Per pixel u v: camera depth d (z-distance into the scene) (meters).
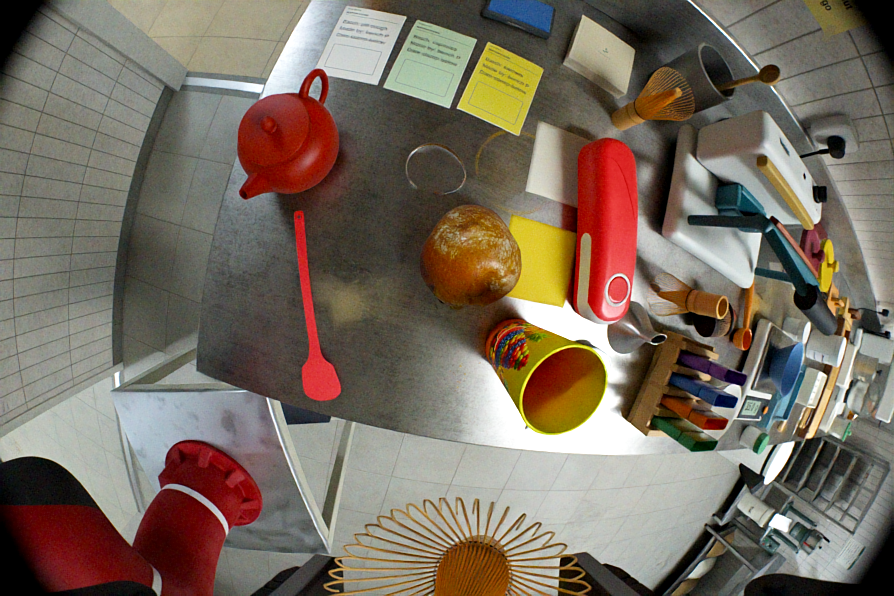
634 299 0.367
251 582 1.311
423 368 0.334
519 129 0.309
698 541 2.128
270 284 0.294
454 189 0.310
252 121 0.193
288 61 0.257
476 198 0.315
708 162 0.294
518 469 1.425
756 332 0.424
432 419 0.345
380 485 1.316
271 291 0.295
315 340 0.307
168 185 0.956
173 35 0.808
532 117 0.311
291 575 0.052
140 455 0.374
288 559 1.316
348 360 0.319
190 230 1.009
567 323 0.355
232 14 0.858
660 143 0.342
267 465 0.419
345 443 0.836
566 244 0.338
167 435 0.381
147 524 0.230
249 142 0.195
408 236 0.310
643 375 0.391
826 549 0.883
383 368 0.327
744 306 0.409
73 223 0.601
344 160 0.288
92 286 0.765
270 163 0.202
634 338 0.339
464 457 1.359
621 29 0.307
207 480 0.357
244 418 0.402
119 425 1.037
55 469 0.110
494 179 0.315
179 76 0.842
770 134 0.201
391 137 0.291
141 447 0.373
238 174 0.270
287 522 0.441
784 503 1.471
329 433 1.235
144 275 0.989
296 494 0.435
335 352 0.316
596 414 0.386
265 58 0.944
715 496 1.966
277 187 0.229
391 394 0.333
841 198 0.326
